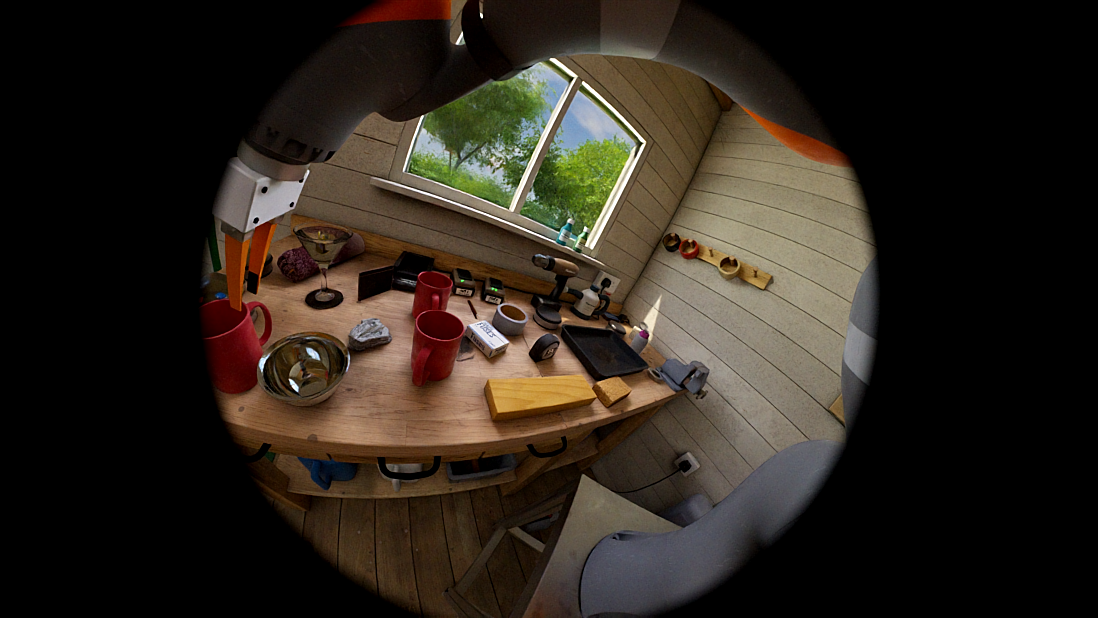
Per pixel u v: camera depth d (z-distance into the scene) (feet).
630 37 0.178
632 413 1.590
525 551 1.856
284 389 0.482
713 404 2.166
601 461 3.427
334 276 1.245
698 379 1.973
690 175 2.908
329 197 1.393
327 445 0.490
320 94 0.203
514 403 1.018
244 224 0.235
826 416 0.966
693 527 0.526
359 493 1.292
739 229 2.243
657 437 2.701
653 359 2.705
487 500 2.392
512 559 1.705
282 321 0.709
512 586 1.364
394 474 0.715
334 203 1.446
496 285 2.154
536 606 0.434
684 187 3.004
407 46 0.234
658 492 2.328
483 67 0.301
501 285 2.218
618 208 2.779
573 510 0.988
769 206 1.859
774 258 1.806
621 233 3.029
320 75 0.173
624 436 2.906
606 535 0.865
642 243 3.318
